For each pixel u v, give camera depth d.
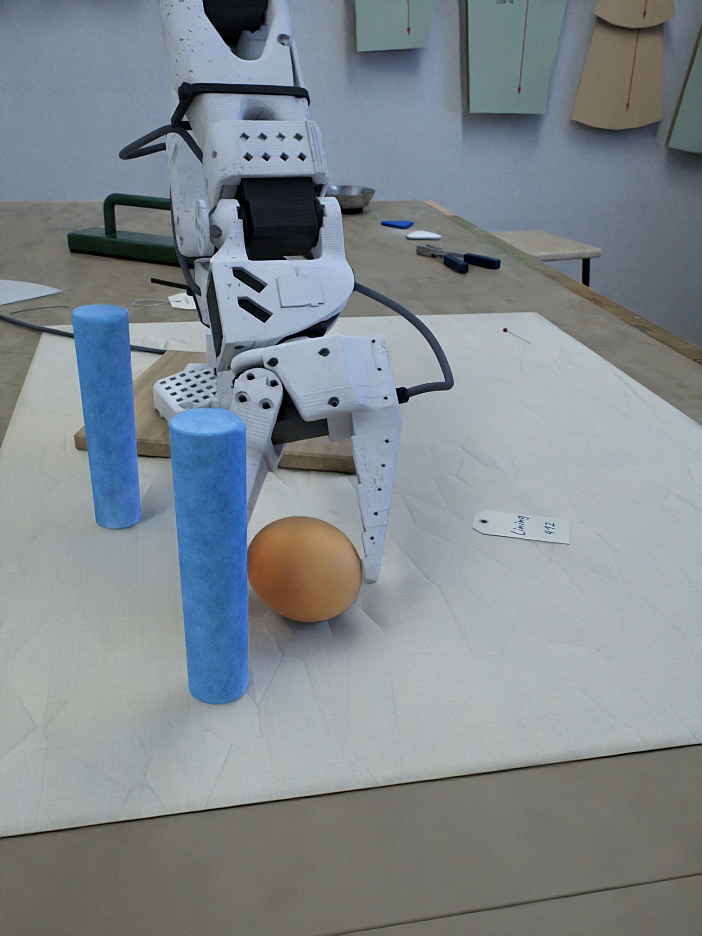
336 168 2.682
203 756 0.305
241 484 0.298
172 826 0.279
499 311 0.850
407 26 2.492
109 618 0.376
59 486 0.487
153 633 0.368
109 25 2.408
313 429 0.385
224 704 0.329
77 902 0.253
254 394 0.362
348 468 0.508
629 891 0.262
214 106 0.409
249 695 0.334
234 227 0.390
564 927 0.250
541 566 0.425
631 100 2.727
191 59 0.413
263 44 0.466
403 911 0.253
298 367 0.364
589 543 0.446
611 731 0.322
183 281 0.922
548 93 2.719
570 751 0.312
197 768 0.300
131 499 0.443
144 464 0.515
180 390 0.549
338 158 2.672
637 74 2.698
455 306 0.862
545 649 0.365
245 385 0.363
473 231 1.228
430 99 2.656
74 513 0.459
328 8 2.500
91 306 0.416
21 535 0.437
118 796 0.287
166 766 0.300
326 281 0.389
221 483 0.291
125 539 0.437
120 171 2.564
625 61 2.675
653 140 2.846
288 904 0.254
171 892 0.257
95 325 0.400
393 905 0.255
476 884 0.262
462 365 0.695
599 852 0.274
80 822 0.277
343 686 0.340
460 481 0.507
